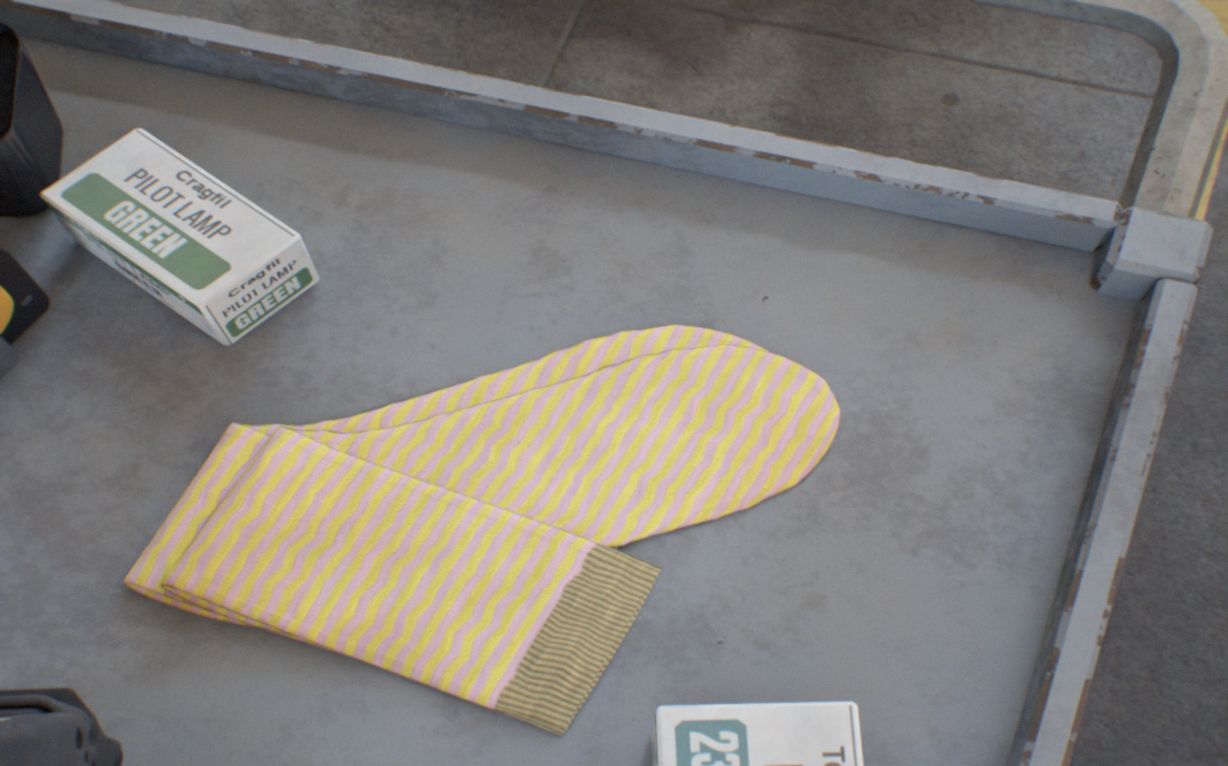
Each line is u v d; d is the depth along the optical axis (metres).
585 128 0.580
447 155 0.598
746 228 0.585
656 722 0.445
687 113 1.555
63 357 0.566
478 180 0.594
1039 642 0.524
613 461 0.545
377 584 0.524
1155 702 1.327
